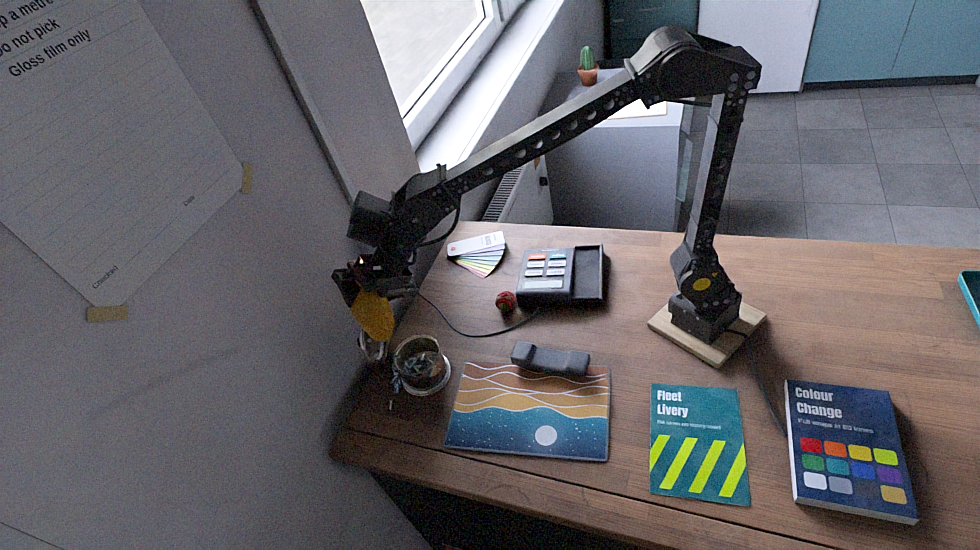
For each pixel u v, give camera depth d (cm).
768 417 88.3
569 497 86.1
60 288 61.0
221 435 84.4
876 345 93.1
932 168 247.7
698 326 97.8
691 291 91.5
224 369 83.7
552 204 238.6
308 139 96.3
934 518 73.2
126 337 68.7
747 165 278.9
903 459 77.3
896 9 268.7
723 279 89.8
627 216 229.4
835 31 284.3
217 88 77.7
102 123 63.2
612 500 84.3
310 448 105.2
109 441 67.9
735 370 95.7
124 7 64.2
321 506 110.3
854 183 252.0
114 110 64.3
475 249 132.9
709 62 63.0
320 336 104.7
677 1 299.1
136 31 65.8
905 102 287.3
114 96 64.1
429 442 99.0
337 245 106.9
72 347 62.8
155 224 70.5
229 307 83.5
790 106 308.2
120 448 69.3
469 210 165.8
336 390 111.2
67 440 63.2
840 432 81.9
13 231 56.0
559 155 218.1
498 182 186.7
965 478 75.7
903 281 101.2
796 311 101.7
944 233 219.8
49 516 62.2
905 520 72.8
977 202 227.6
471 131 164.3
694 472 84.4
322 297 104.1
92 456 66.1
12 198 55.6
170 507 77.1
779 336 98.6
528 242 133.3
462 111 175.3
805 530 75.5
